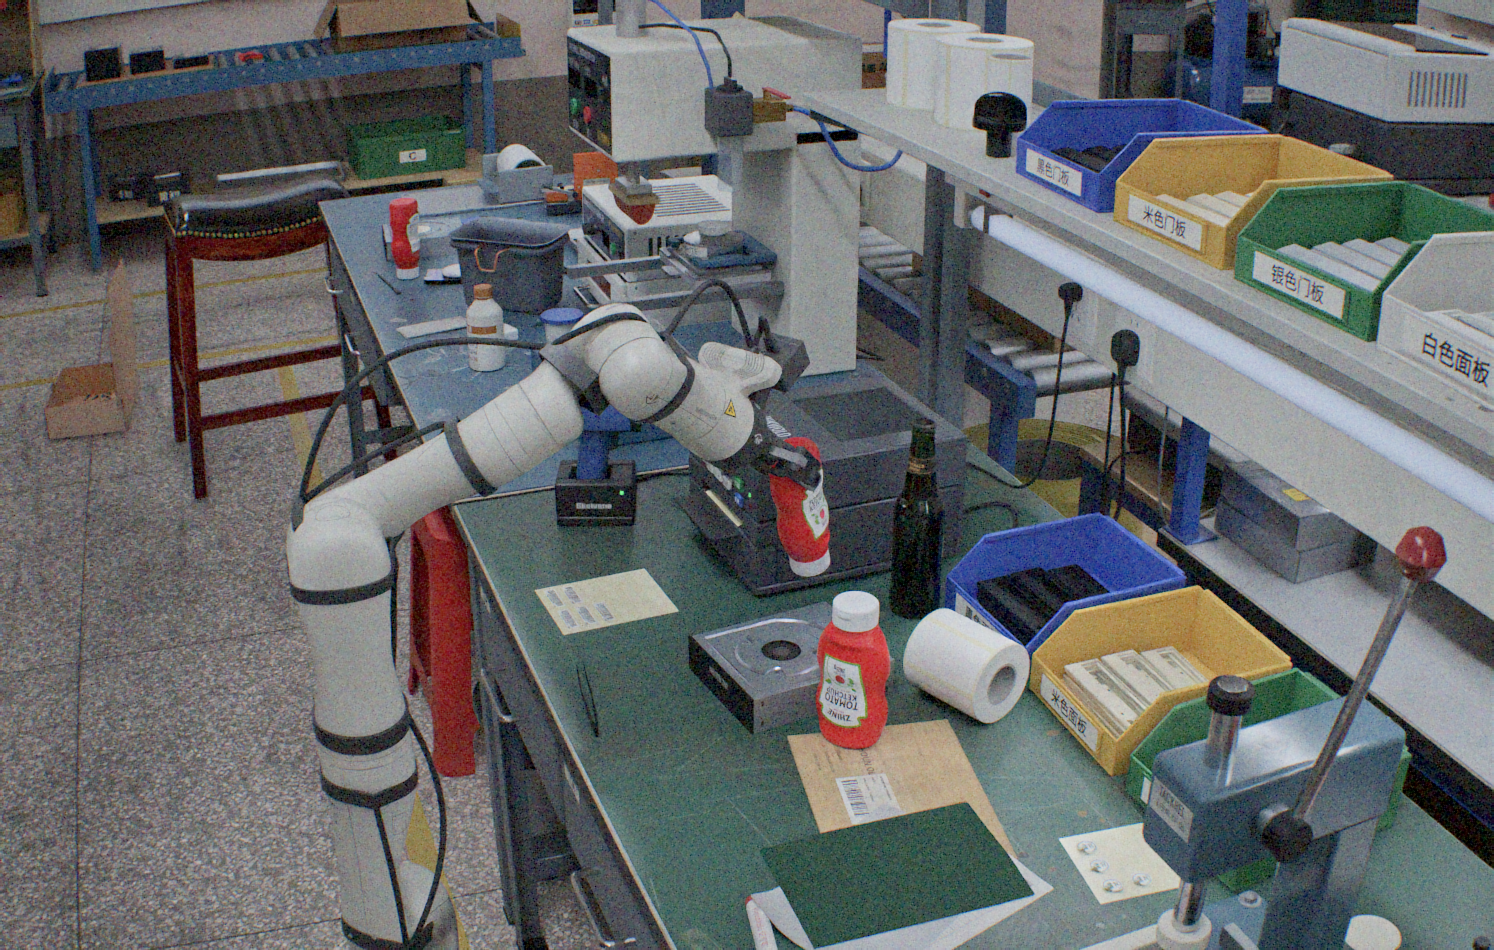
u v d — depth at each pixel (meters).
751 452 1.521
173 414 4.147
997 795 1.467
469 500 2.075
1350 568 1.909
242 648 3.175
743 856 1.383
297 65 5.728
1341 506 1.508
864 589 1.847
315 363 4.767
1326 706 1.105
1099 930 1.279
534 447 1.352
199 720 2.916
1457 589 1.355
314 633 1.330
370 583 1.322
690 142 2.134
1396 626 0.971
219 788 2.711
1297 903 1.143
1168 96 7.658
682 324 2.661
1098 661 1.632
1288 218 1.236
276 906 2.415
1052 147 1.560
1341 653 1.715
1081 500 2.559
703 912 1.310
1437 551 0.945
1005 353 2.682
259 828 2.608
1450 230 1.232
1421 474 1.087
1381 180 1.291
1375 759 1.065
